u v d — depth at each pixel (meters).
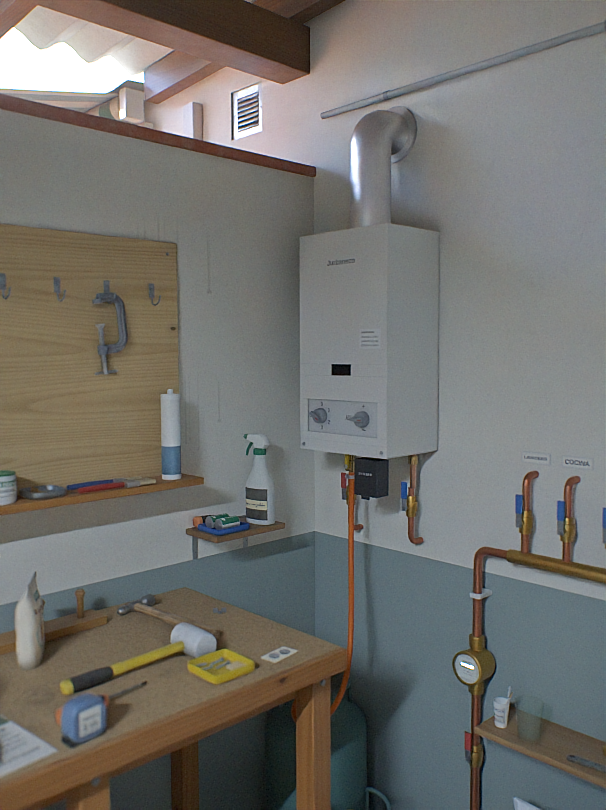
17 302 1.677
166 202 1.952
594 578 1.670
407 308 1.905
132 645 1.646
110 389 1.848
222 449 2.121
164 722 1.304
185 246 2.000
